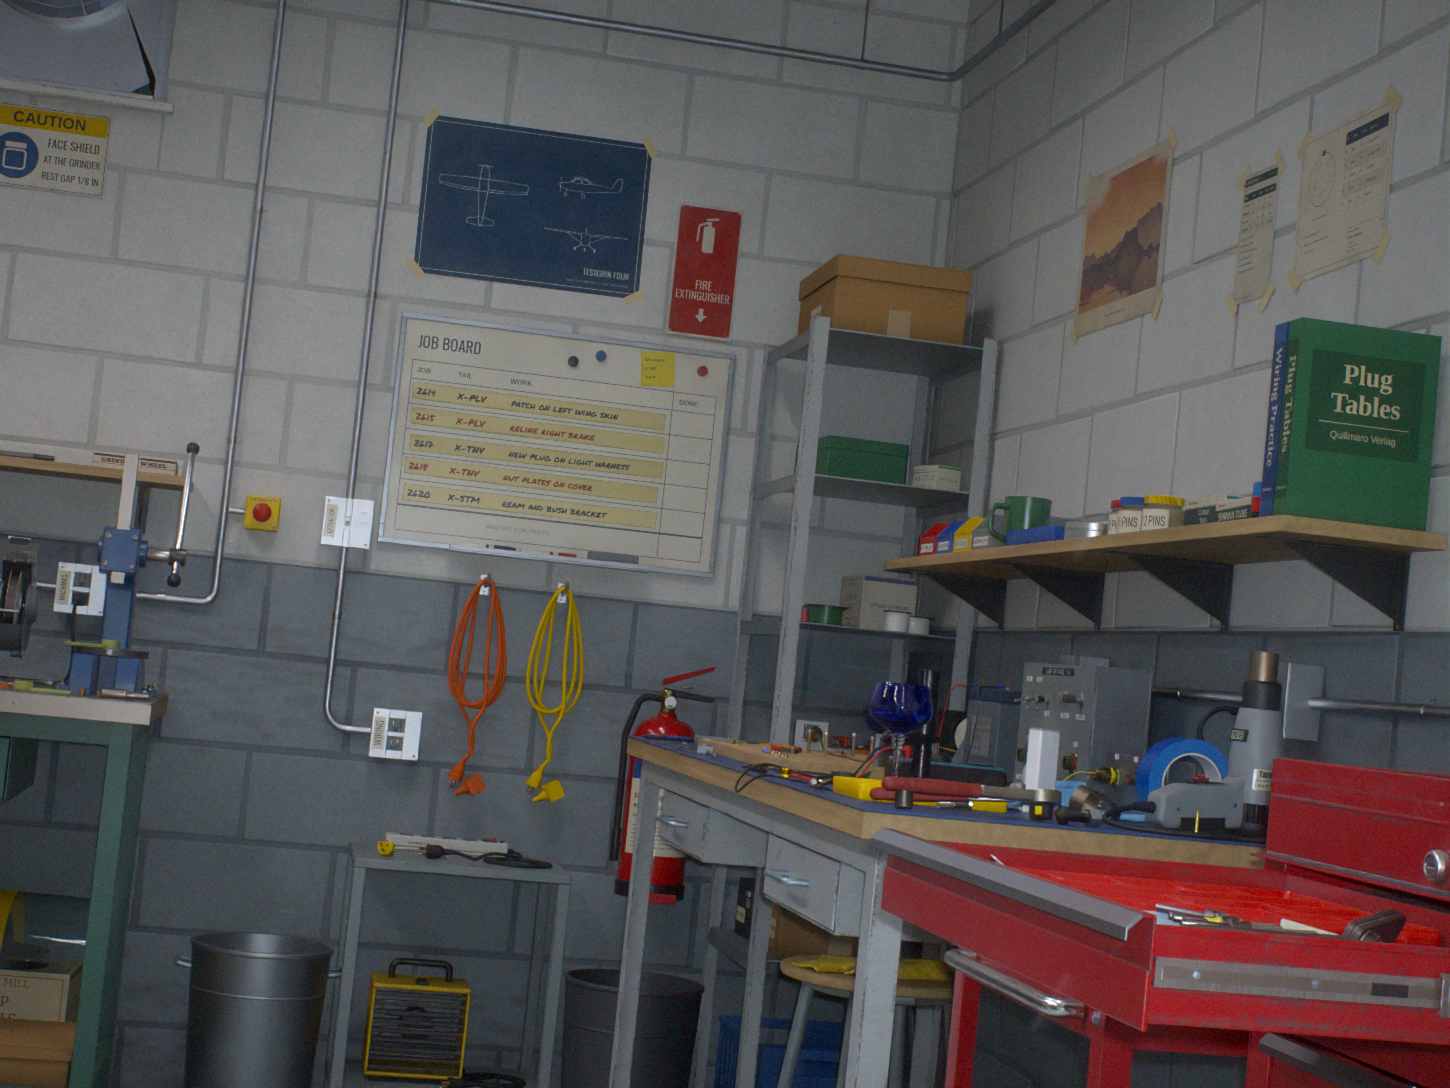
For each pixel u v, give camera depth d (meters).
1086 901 1.412
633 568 4.853
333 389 4.804
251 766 4.742
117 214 4.729
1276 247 3.328
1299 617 3.118
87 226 4.715
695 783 3.776
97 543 4.697
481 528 4.843
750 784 3.200
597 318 4.920
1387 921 1.570
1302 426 2.740
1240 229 3.460
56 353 4.693
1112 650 3.804
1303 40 3.313
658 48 4.969
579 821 4.873
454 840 4.716
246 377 4.768
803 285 4.895
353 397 4.811
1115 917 1.354
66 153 4.708
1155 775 2.839
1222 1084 3.194
